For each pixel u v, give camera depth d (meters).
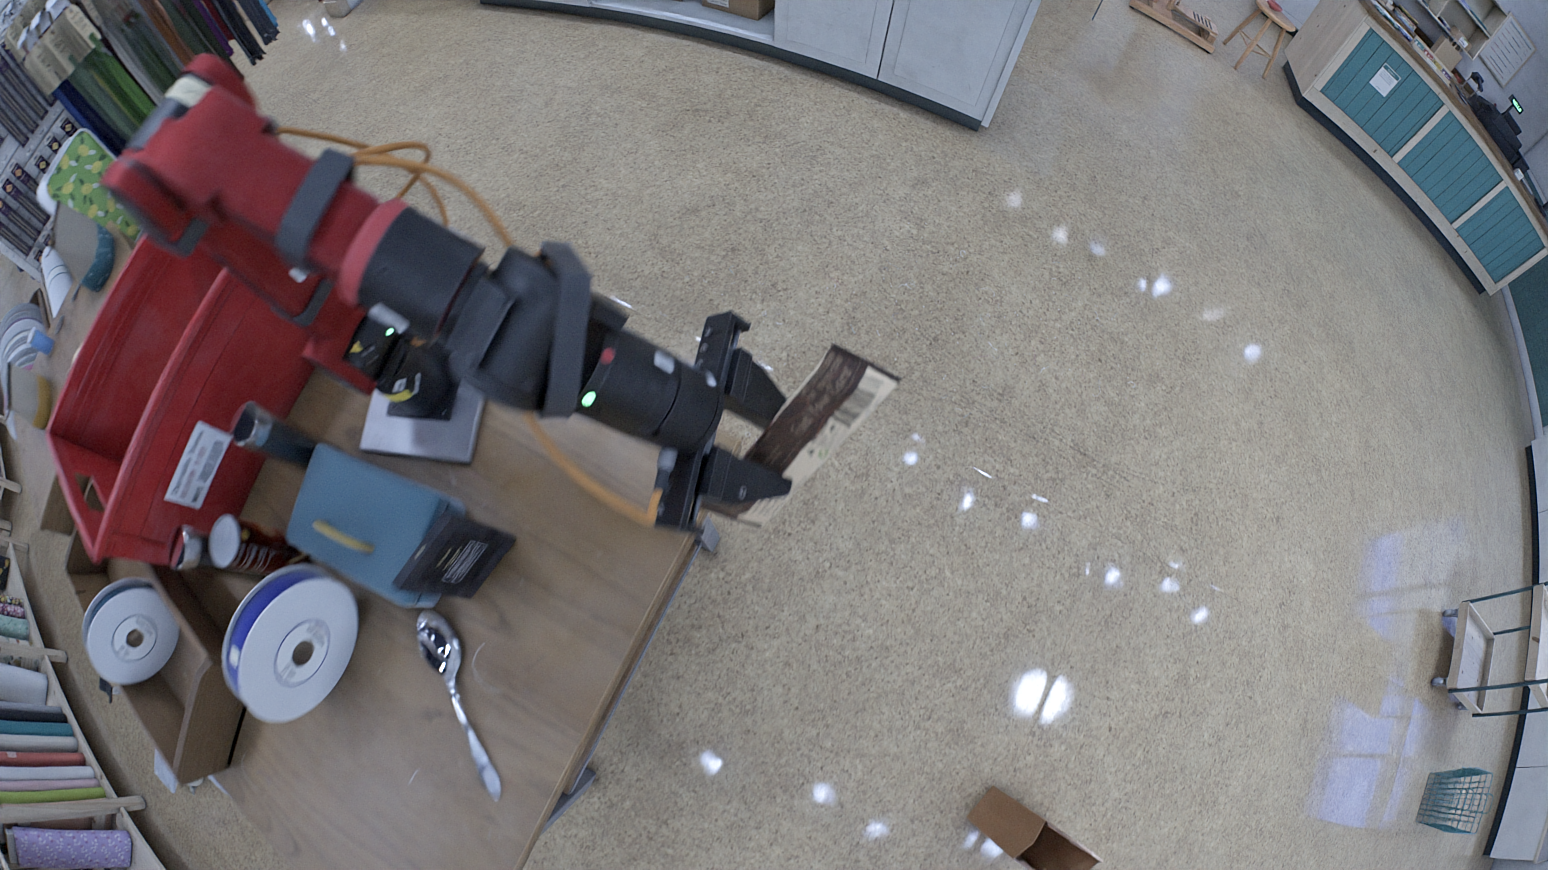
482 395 0.253
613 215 1.590
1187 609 1.240
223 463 0.450
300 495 0.452
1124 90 1.979
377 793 0.408
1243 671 1.171
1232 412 1.449
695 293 1.503
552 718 0.457
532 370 0.261
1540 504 1.241
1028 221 1.646
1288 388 1.494
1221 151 1.908
